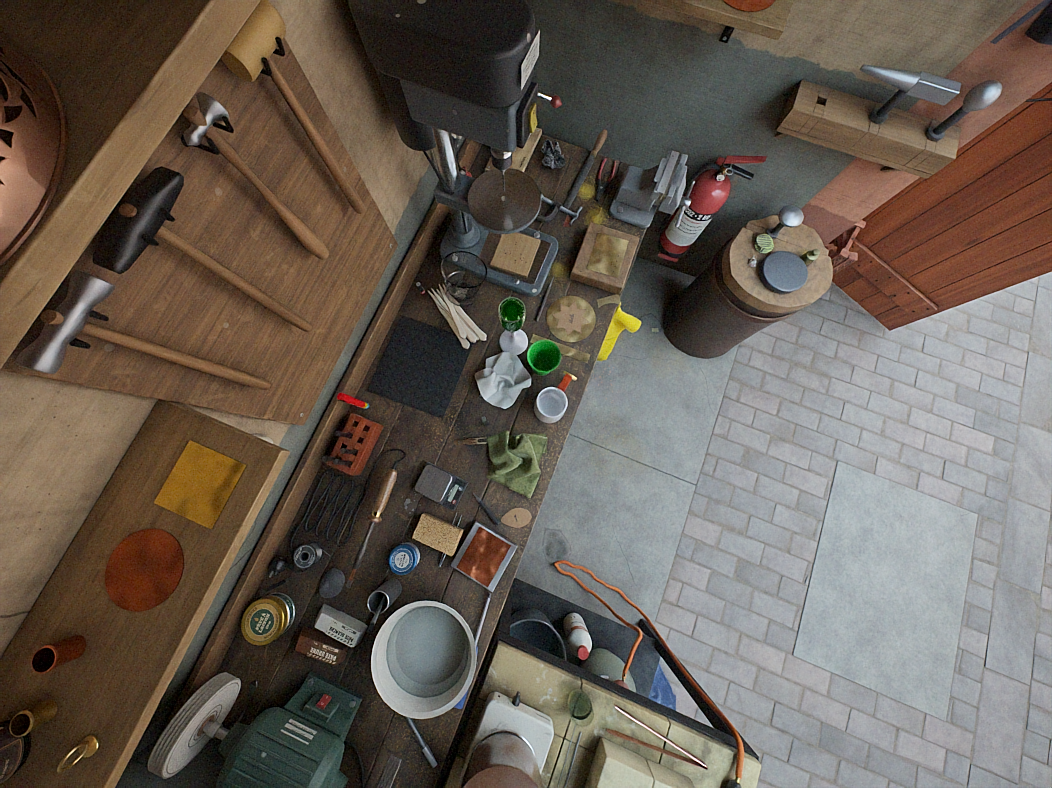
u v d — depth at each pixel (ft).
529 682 2.927
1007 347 6.188
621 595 5.456
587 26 3.617
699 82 3.693
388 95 2.034
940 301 5.331
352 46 1.925
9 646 1.458
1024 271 4.460
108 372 1.384
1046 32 2.519
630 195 3.376
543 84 4.322
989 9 2.598
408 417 3.154
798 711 5.161
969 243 4.670
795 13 2.985
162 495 1.567
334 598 2.874
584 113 4.459
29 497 1.347
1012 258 4.465
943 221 4.718
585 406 6.021
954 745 5.062
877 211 5.182
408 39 1.636
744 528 5.644
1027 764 5.011
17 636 1.465
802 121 3.358
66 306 1.126
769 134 3.888
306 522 2.972
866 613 5.390
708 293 4.881
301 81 1.672
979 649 5.290
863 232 5.489
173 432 1.624
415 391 3.188
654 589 5.469
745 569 5.525
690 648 5.315
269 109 1.583
